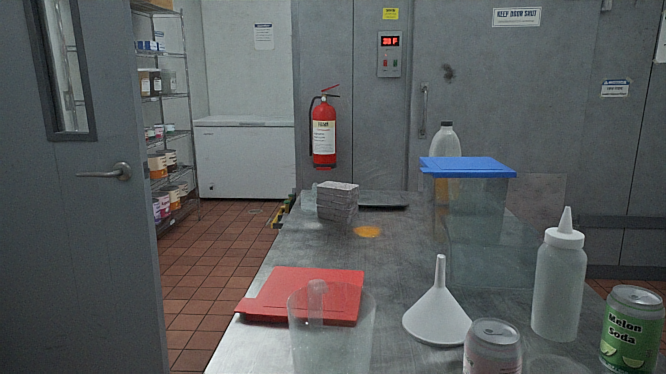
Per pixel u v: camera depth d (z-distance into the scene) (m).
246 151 4.509
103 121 1.470
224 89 5.061
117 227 1.559
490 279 0.928
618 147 2.701
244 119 4.556
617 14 2.528
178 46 4.294
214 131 4.480
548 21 2.491
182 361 2.092
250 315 0.774
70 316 1.666
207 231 3.793
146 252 1.571
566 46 2.516
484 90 2.601
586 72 2.543
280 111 5.080
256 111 5.098
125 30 1.391
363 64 2.678
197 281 2.885
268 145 4.479
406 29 2.615
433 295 0.731
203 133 4.493
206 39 4.941
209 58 4.989
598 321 0.775
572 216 2.820
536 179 2.705
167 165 3.616
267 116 4.866
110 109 1.457
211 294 2.714
